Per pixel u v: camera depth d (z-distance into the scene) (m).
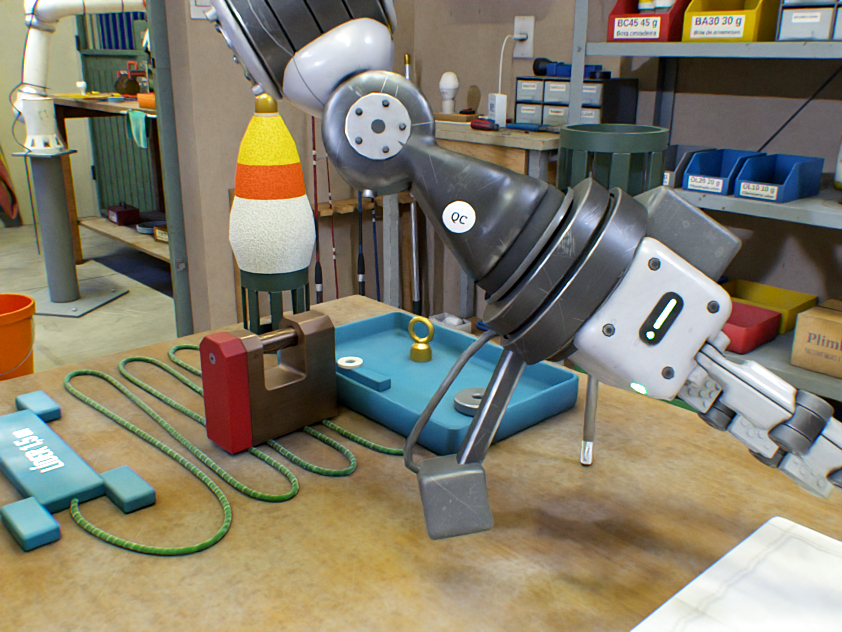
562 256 0.256
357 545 0.348
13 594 0.316
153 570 0.331
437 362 0.541
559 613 0.307
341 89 0.259
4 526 0.361
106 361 0.551
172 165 2.415
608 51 1.765
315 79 0.261
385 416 0.451
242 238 0.538
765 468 0.415
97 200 5.244
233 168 2.423
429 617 0.305
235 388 0.411
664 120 2.126
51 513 0.370
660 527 0.363
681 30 1.707
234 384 0.410
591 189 0.268
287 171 0.532
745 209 1.610
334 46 0.259
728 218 2.066
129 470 0.393
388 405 0.447
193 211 2.426
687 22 1.637
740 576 0.327
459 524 0.280
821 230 1.901
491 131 2.105
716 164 1.796
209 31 2.270
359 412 0.471
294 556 0.341
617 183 0.348
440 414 0.464
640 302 0.258
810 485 0.314
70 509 0.374
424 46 2.745
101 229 3.909
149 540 0.351
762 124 1.952
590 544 0.350
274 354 0.565
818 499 0.386
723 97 2.009
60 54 4.948
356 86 0.259
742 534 0.358
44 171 3.289
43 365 2.822
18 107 3.315
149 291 3.683
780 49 1.496
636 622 0.303
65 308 3.395
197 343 0.585
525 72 2.449
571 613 0.307
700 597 0.315
